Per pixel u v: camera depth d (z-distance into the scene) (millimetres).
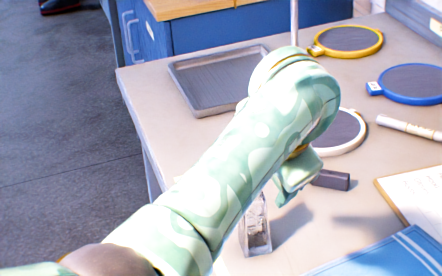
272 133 601
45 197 2823
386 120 1271
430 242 983
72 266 459
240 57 1591
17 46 4266
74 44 4214
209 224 538
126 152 3074
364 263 964
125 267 459
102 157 3055
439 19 1534
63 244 2550
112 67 3874
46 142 3211
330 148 1205
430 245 977
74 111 3454
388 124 1269
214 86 1475
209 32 1873
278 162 609
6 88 3755
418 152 1199
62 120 3383
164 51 1899
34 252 2523
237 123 606
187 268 505
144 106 1432
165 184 1183
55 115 3435
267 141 596
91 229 2614
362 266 959
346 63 1527
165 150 1275
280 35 1693
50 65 3971
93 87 3673
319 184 1132
